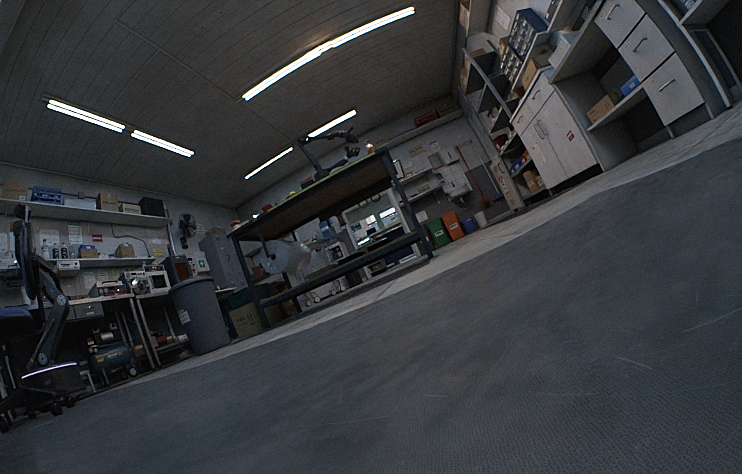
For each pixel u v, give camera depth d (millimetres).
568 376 80
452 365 149
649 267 105
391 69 3694
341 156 5494
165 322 3065
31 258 574
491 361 130
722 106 343
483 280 347
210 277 1963
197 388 385
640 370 54
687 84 442
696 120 494
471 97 4153
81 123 1655
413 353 202
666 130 946
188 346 3271
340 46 2861
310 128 4428
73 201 1941
